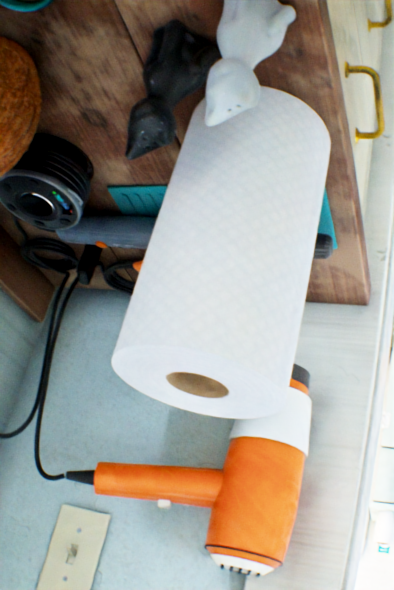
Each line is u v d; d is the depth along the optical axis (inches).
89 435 31.27
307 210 18.11
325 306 30.08
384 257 30.44
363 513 27.08
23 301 32.92
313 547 24.60
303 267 17.59
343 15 24.15
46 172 22.76
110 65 19.78
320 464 26.31
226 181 17.35
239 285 15.90
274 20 15.39
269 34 15.51
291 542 24.98
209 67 18.19
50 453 31.40
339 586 23.51
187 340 15.15
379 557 79.91
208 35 17.81
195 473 24.61
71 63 20.06
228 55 15.08
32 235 31.07
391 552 79.75
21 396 33.73
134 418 31.01
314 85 18.53
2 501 30.78
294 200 17.70
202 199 17.25
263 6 15.68
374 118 34.85
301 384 26.03
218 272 15.98
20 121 18.40
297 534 25.08
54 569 27.88
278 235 16.95
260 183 17.35
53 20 18.51
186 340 15.15
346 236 24.92
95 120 22.38
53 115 22.63
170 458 29.37
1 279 31.10
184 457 29.19
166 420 30.44
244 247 16.38
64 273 32.06
